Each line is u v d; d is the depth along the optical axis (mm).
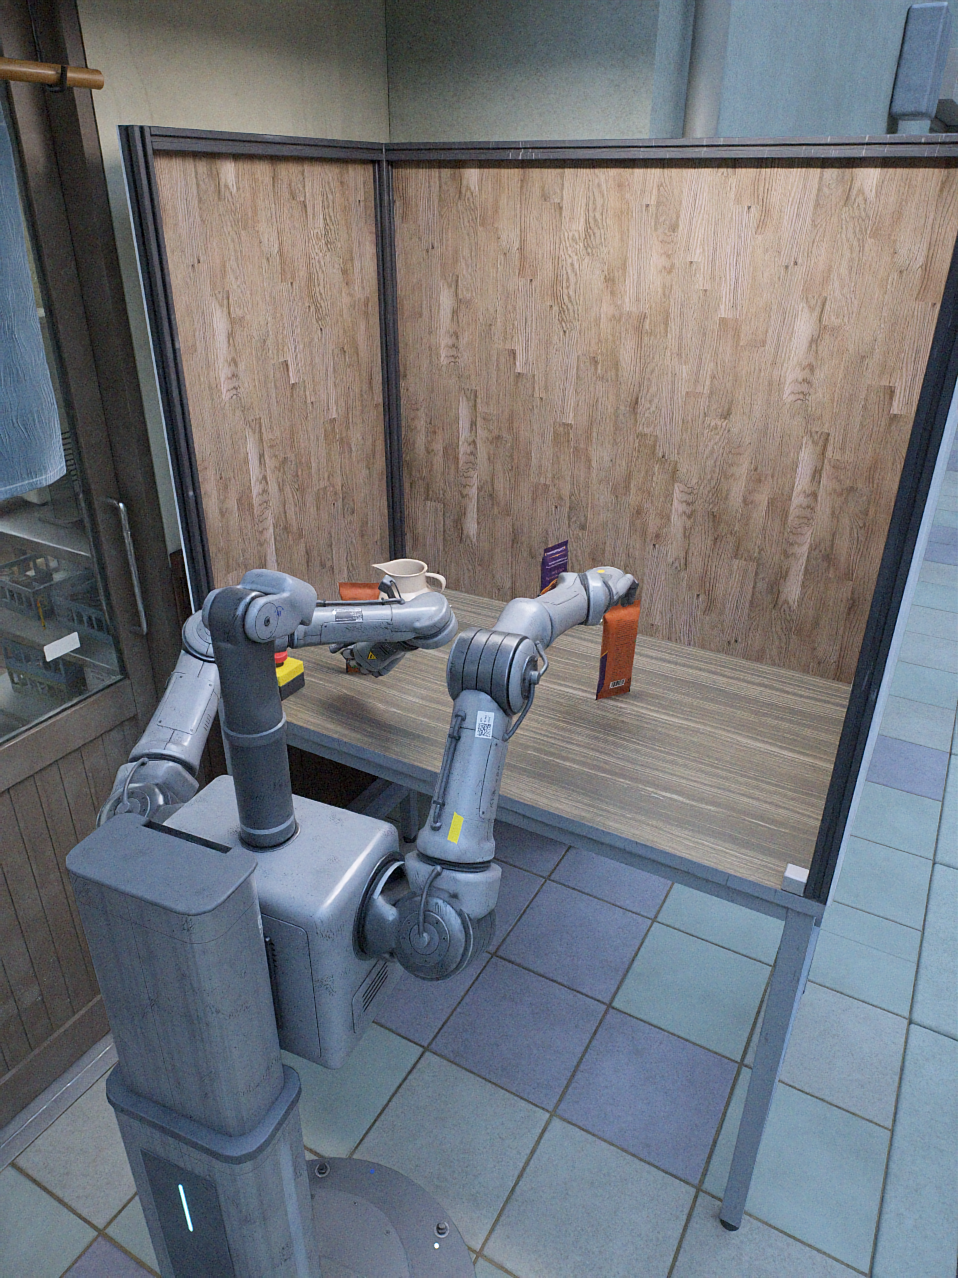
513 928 2200
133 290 1462
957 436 6606
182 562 1663
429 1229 1519
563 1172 1655
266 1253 984
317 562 1871
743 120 2173
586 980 2056
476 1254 1530
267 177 1504
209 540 1578
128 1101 945
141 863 822
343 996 957
